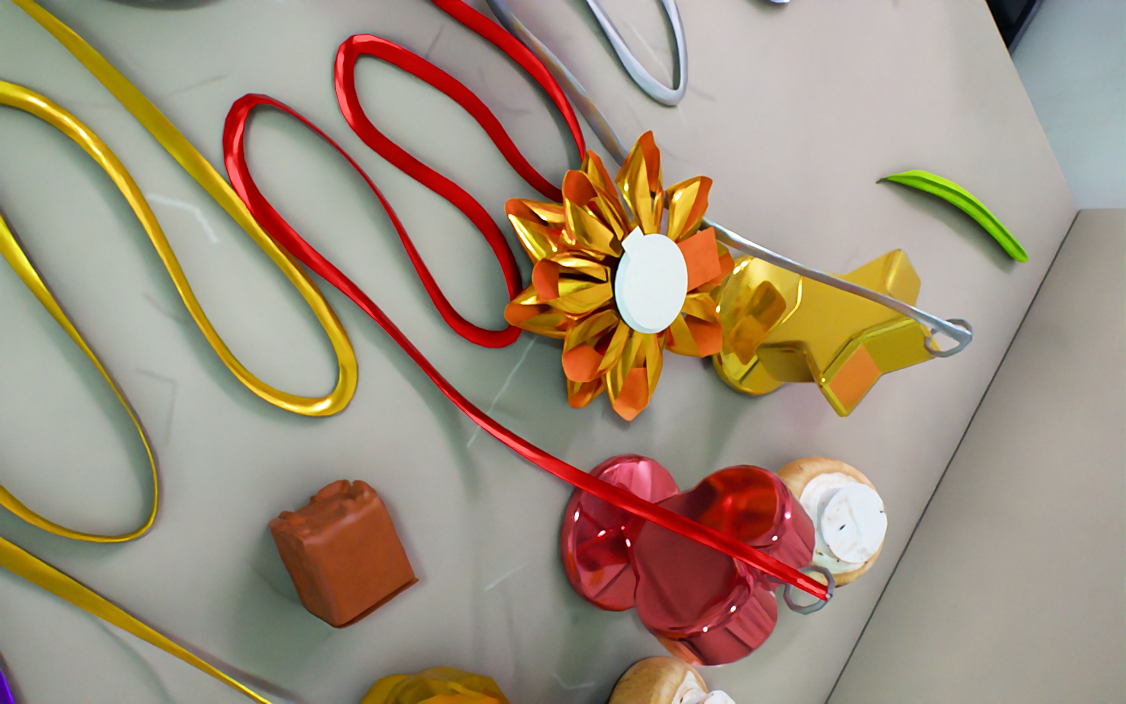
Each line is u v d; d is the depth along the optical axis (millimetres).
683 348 357
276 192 290
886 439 472
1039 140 531
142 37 266
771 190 413
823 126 429
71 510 264
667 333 350
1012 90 513
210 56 276
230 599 291
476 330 331
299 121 293
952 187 475
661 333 358
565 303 318
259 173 287
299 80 292
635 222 352
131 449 272
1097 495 449
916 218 473
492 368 339
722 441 407
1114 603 415
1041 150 533
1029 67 698
